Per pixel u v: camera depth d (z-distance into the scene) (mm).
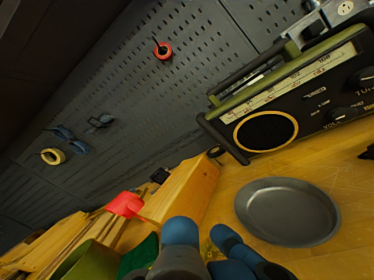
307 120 226
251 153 280
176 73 460
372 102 197
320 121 223
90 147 628
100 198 782
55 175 731
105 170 683
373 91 190
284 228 144
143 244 238
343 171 170
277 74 206
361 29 163
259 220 167
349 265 105
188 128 544
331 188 161
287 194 176
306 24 342
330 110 210
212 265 75
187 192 243
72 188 765
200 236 209
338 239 120
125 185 718
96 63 468
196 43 419
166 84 479
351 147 193
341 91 197
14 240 902
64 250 462
